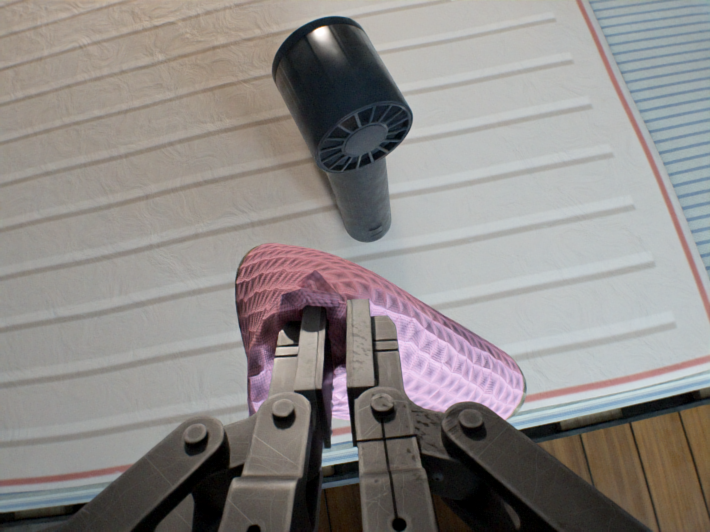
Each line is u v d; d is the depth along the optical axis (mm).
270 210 474
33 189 510
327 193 473
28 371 449
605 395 411
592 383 398
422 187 466
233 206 479
